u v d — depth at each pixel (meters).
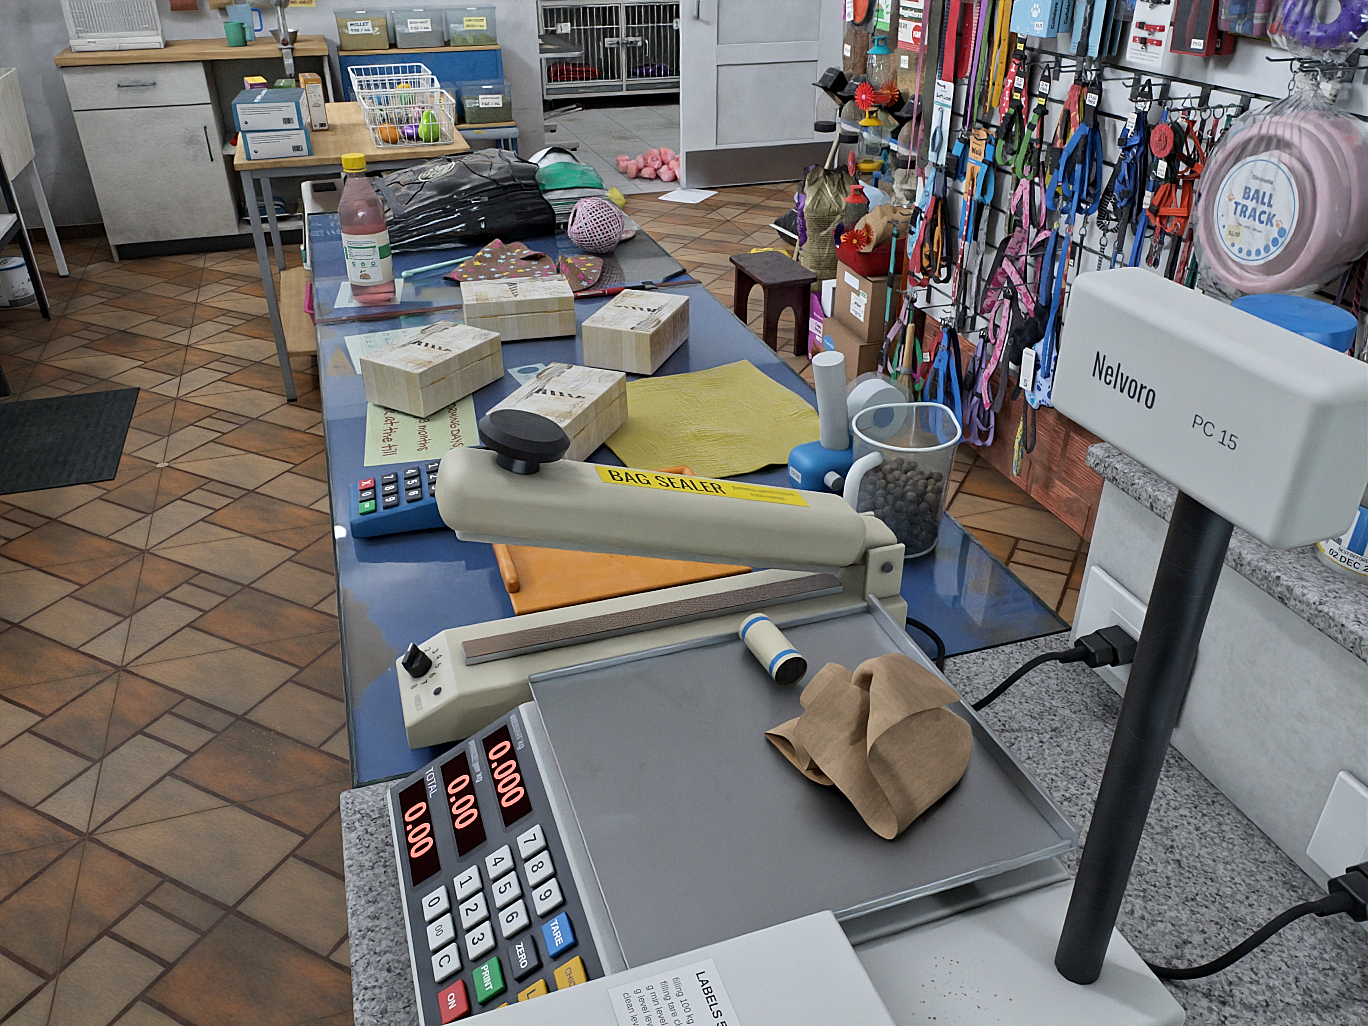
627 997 0.475
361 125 3.664
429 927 0.595
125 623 2.486
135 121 4.666
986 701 0.797
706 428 1.253
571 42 8.613
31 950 1.717
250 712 2.215
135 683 2.297
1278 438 0.341
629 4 8.042
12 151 4.126
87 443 3.289
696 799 0.605
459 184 1.938
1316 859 0.670
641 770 0.625
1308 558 0.669
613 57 8.471
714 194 6.002
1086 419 0.428
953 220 3.065
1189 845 0.711
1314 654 0.655
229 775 2.057
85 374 3.774
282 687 2.284
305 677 2.313
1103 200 2.362
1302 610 0.640
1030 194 2.617
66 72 4.502
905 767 0.589
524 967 0.548
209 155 4.819
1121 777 0.457
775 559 0.822
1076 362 0.428
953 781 0.603
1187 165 2.022
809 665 0.710
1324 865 0.665
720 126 5.954
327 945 1.724
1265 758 0.707
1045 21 2.356
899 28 3.753
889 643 0.730
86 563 2.709
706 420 1.283
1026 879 0.577
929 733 0.601
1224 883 0.684
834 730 0.592
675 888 0.551
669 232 5.333
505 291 1.511
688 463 1.186
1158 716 0.435
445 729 0.781
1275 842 0.711
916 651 0.703
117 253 4.928
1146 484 0.755
